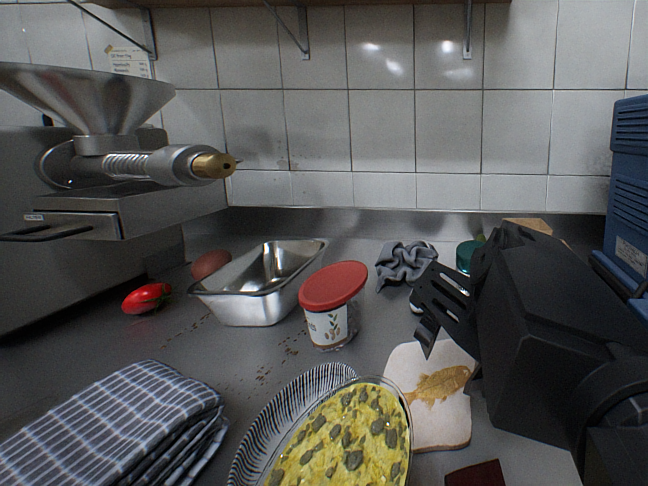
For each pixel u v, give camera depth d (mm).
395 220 609
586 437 53
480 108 580
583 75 559
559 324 67
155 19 586
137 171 345
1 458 164
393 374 269
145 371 225
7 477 155
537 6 543
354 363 289
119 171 347
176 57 596
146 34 587
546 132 581
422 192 616
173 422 181
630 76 554
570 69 558
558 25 547
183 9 580
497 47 559
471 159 598
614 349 64
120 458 160
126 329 335
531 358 62
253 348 308
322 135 607
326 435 145
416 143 599
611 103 565
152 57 594
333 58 579
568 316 72
